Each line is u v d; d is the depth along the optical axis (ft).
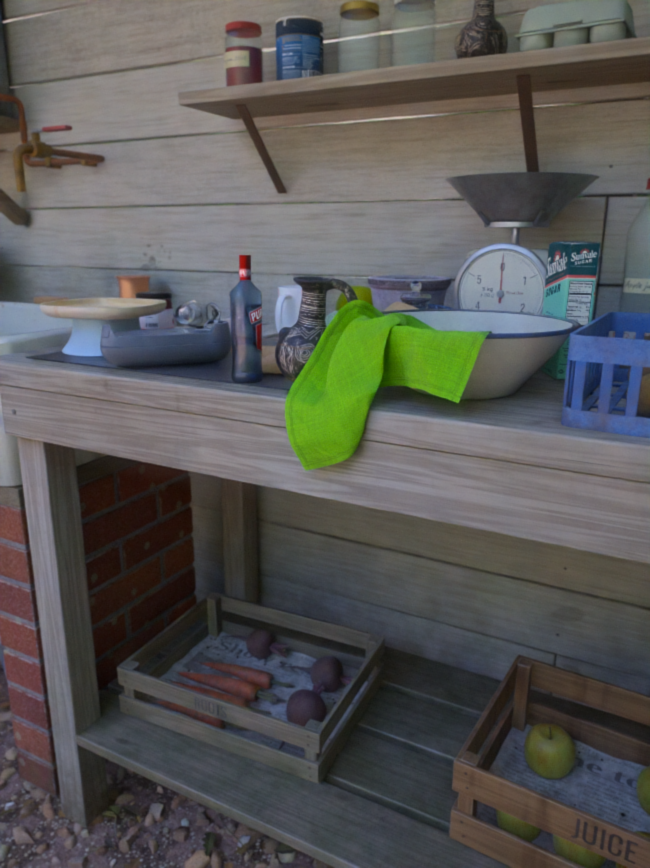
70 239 5.653
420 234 4.245
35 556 3.649
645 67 3.198
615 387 2.787
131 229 5.323
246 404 2.640
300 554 5.289
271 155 4.595
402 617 4.982
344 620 5.241
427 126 4.064
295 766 3.551
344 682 4.194
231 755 3.738
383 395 2.618
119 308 3.284
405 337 2.351
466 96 3.862
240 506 5.113
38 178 5.654
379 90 3.722
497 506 2.269
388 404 2.474
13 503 3.738
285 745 3.779
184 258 5.147
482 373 2.411
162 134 4.976
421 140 4.100
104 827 4.099
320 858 3.172
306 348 2.604
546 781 3.539
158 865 3.863
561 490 2.154
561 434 2.106
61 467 3.524
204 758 3.716
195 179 4.927
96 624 4.384
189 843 4.001
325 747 3.754
